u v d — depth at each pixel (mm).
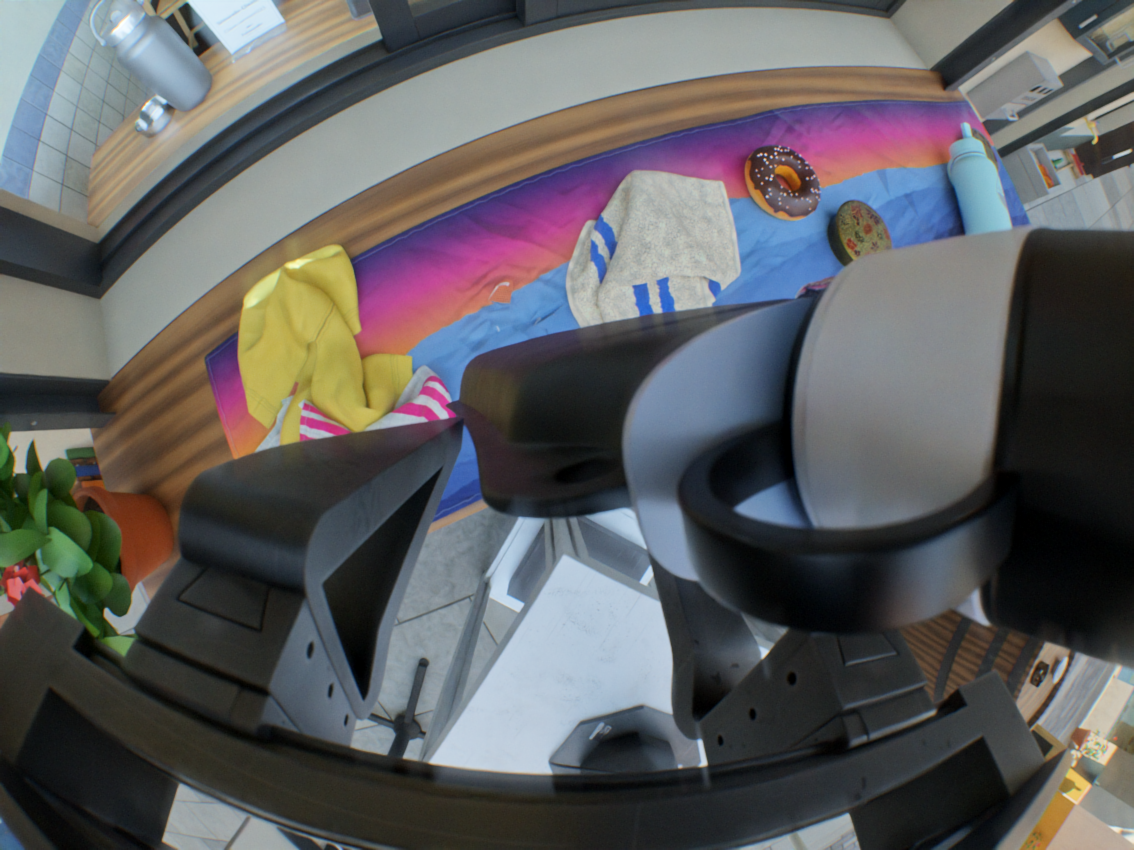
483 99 434
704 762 487
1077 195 1743
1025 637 676
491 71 434
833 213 468
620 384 55
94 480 490
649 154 449
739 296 460
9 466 154
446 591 1436
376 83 404
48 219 268
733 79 456
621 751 439
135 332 404
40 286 264
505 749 466
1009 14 240
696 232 438
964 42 366
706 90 454
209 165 392
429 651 1435
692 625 81
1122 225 1888
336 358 399
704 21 452
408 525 86
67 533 194
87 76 549
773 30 460
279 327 403
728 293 459
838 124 468
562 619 467
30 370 245
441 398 430
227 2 295
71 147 575
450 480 442
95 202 383
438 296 437
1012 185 501
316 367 400
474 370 153
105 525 248
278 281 371
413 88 427
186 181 386
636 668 475
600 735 465
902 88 480
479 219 438
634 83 447
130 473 408
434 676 1438
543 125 441
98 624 215
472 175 437
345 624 67
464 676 791
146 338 407
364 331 432
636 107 448
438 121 431
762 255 461
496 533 1444
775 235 462
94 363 371
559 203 444
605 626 471
